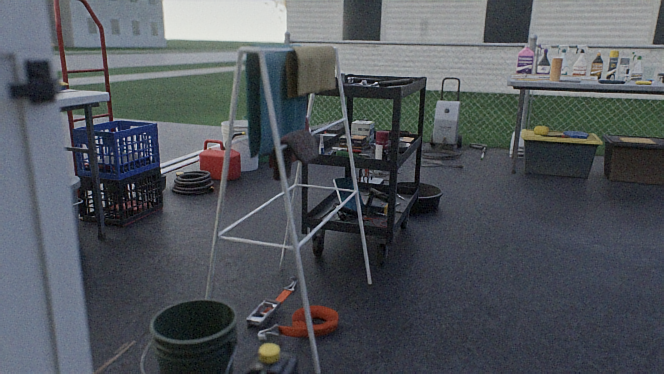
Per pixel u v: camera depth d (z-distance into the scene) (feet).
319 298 6.946
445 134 16.609
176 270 7.696
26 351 3.359
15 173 3.142
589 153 13.277
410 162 14.910
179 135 18.222
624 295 7.253
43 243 3.341
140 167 9.686
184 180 11.424
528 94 16.596
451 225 9.834
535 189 12.403
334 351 5.777
